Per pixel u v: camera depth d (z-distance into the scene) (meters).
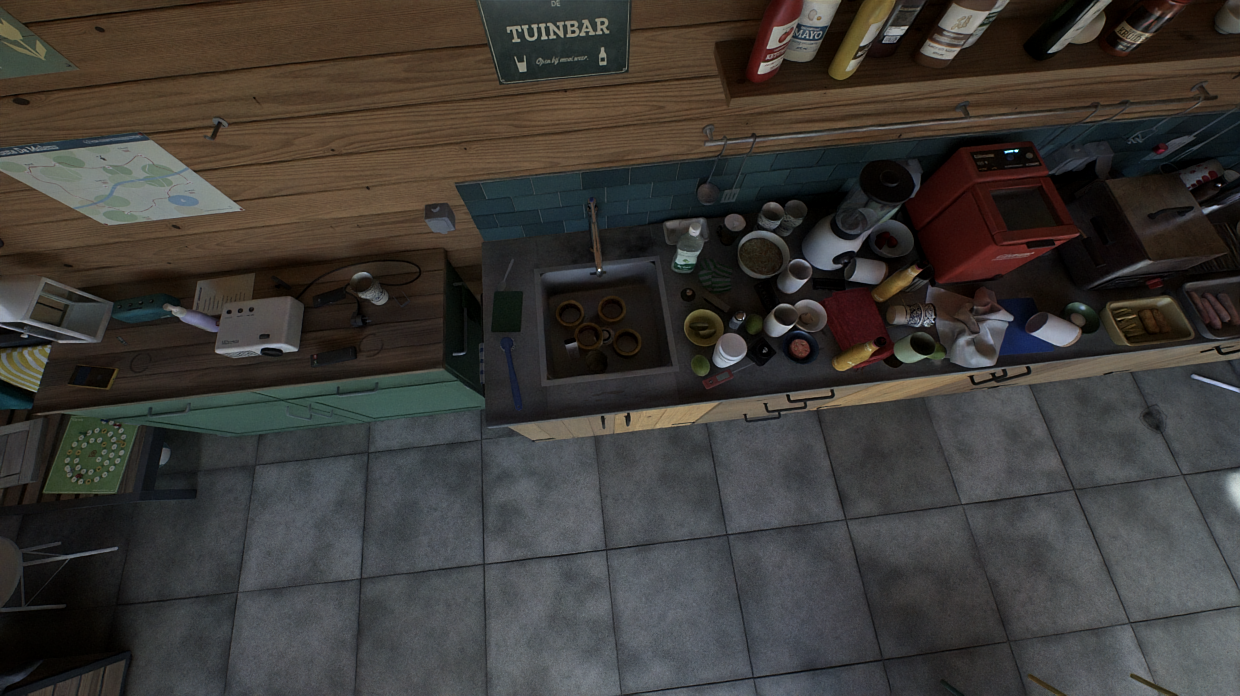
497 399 1.333
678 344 1.384
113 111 0.902
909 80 0.871
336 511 2.098
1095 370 1.916
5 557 1.714
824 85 0.869
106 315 1.451
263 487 2.138
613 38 0.880
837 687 1.840
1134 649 1.865
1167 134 1.358
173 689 1.865
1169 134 1.358
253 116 0.956
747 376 1.347
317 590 1.987
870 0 0.742
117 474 1.891
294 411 1.775
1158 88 1.176
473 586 1.985
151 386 1.382
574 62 0.921
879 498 2.085
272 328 1.345
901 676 1.849
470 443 2.195
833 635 1.903
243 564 2.026
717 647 1.895
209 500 2.121
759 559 2.006
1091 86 1.145
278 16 0.771
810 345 1.357
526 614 1.946
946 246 1.343
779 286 1.424
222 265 1.486
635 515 2.075
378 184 1.204
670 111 1.078
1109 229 1.307
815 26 0.818
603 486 2.120
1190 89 1.190
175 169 1.067
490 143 1.111
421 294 1.476
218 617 1.955
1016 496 2.079
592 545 2.035
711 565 2.001
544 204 1.355
